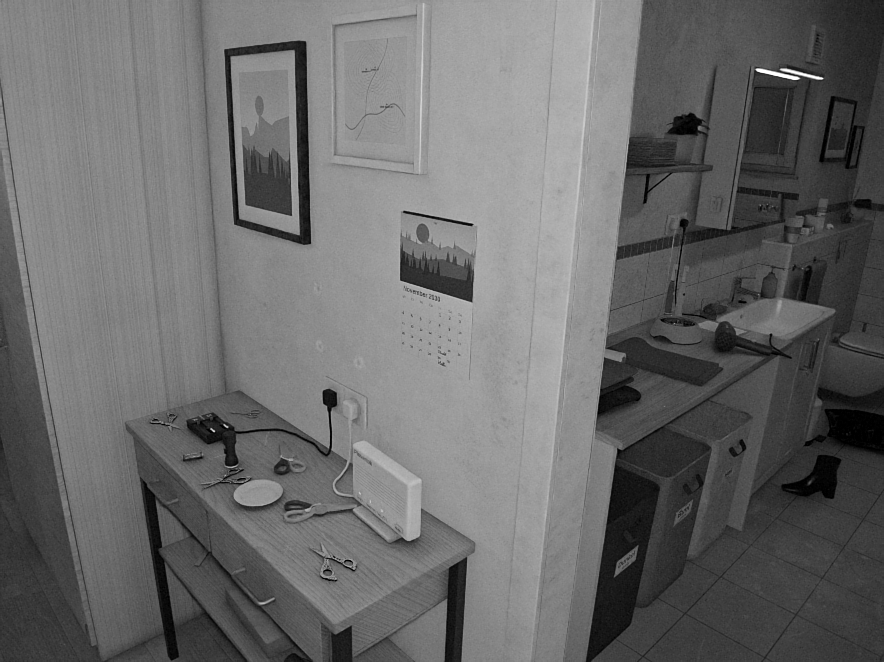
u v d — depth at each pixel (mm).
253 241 1800
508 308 1170
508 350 1190
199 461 1626
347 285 1515
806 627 2300
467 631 1451
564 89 976
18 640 2111
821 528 2889
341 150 1407
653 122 2416
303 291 1661
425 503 1466
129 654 2090
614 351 2230
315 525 1394
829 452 3581
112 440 1903
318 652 1201
